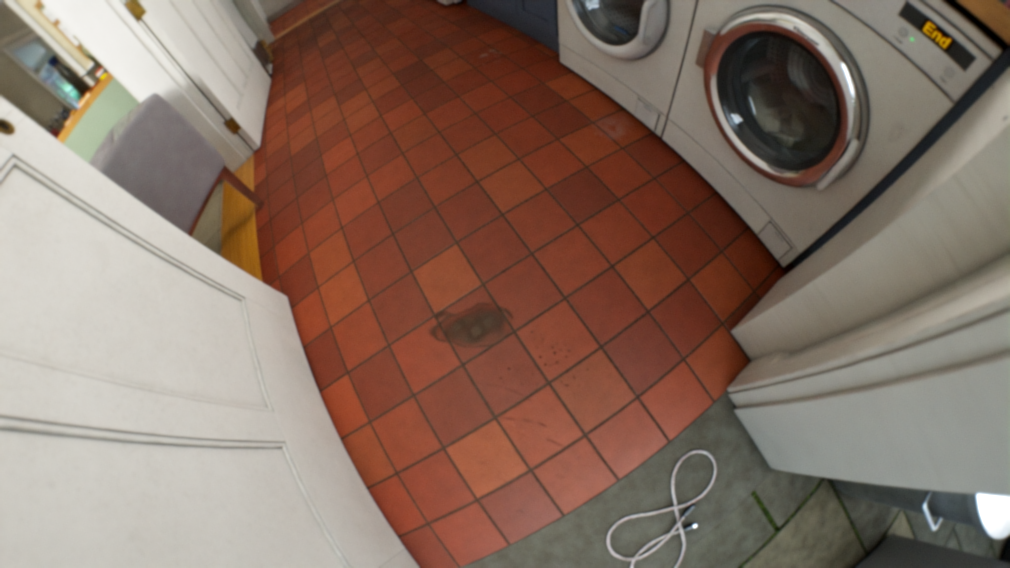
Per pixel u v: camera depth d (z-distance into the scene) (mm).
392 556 584
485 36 1445
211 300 560
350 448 771
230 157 1213
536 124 1137
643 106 1020
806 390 453
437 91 1274
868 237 334
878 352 280
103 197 269
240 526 304
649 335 835
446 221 1008
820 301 470
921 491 281
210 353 480
